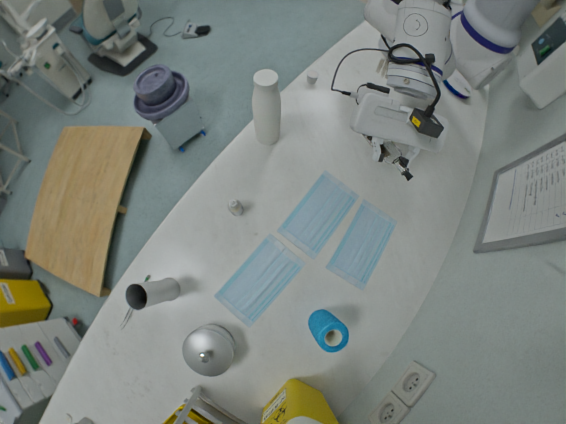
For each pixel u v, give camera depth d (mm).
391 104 328
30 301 970
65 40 1991
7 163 1475
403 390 274
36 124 1583
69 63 1274
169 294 382
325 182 484
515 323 175
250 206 471
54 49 1051
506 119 422
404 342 383
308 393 334
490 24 239
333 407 366
